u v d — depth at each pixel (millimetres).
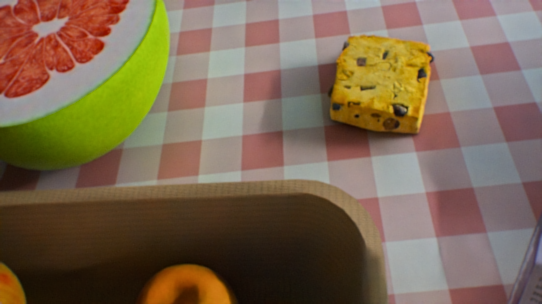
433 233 336
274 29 485
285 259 313
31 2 399
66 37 366
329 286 306
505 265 317
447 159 370
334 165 379
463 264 320
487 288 309
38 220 312
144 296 276
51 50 358
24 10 393
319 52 457
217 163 394
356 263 275
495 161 364
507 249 323
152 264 324
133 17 370
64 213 307
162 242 314
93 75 336
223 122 419
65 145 335
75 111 324
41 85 336
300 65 450
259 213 296
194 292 275
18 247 325
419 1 484
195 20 508
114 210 303
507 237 328
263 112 421
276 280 320
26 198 308
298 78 440
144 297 275
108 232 313
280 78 443
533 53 424
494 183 353
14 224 315
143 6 377
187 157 401
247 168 387
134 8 377
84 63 345
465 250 326
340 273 294
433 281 316
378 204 354
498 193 348
